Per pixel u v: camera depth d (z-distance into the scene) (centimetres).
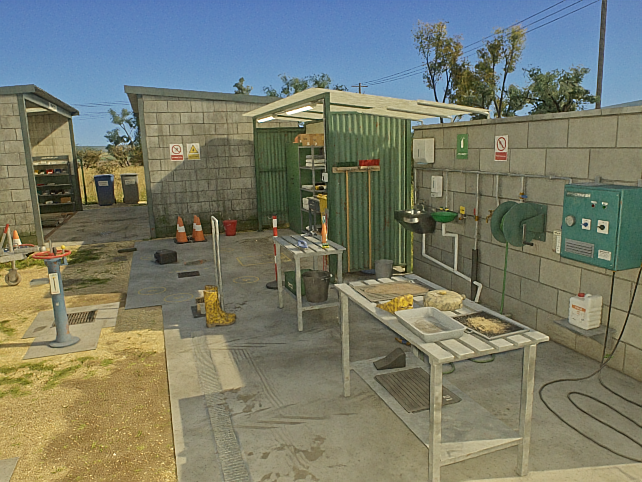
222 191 1018.3
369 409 324.1
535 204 428.1
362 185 616.2
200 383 367.5
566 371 366.8
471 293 519.0
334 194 605.8
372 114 581.3
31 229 929.4
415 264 642.4
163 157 967.8
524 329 240.8
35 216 927.8
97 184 1611.2
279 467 267.7
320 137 856.4
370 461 270.4
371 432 297.9
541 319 435.4
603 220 332.0
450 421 265.7
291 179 996.3
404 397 289.7
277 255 523.8
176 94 952.7
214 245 540.9
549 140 406.9
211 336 459.6
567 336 408.4
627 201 320.1
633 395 328.4
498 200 472.2
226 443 292.1
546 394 334.7
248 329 474.7
